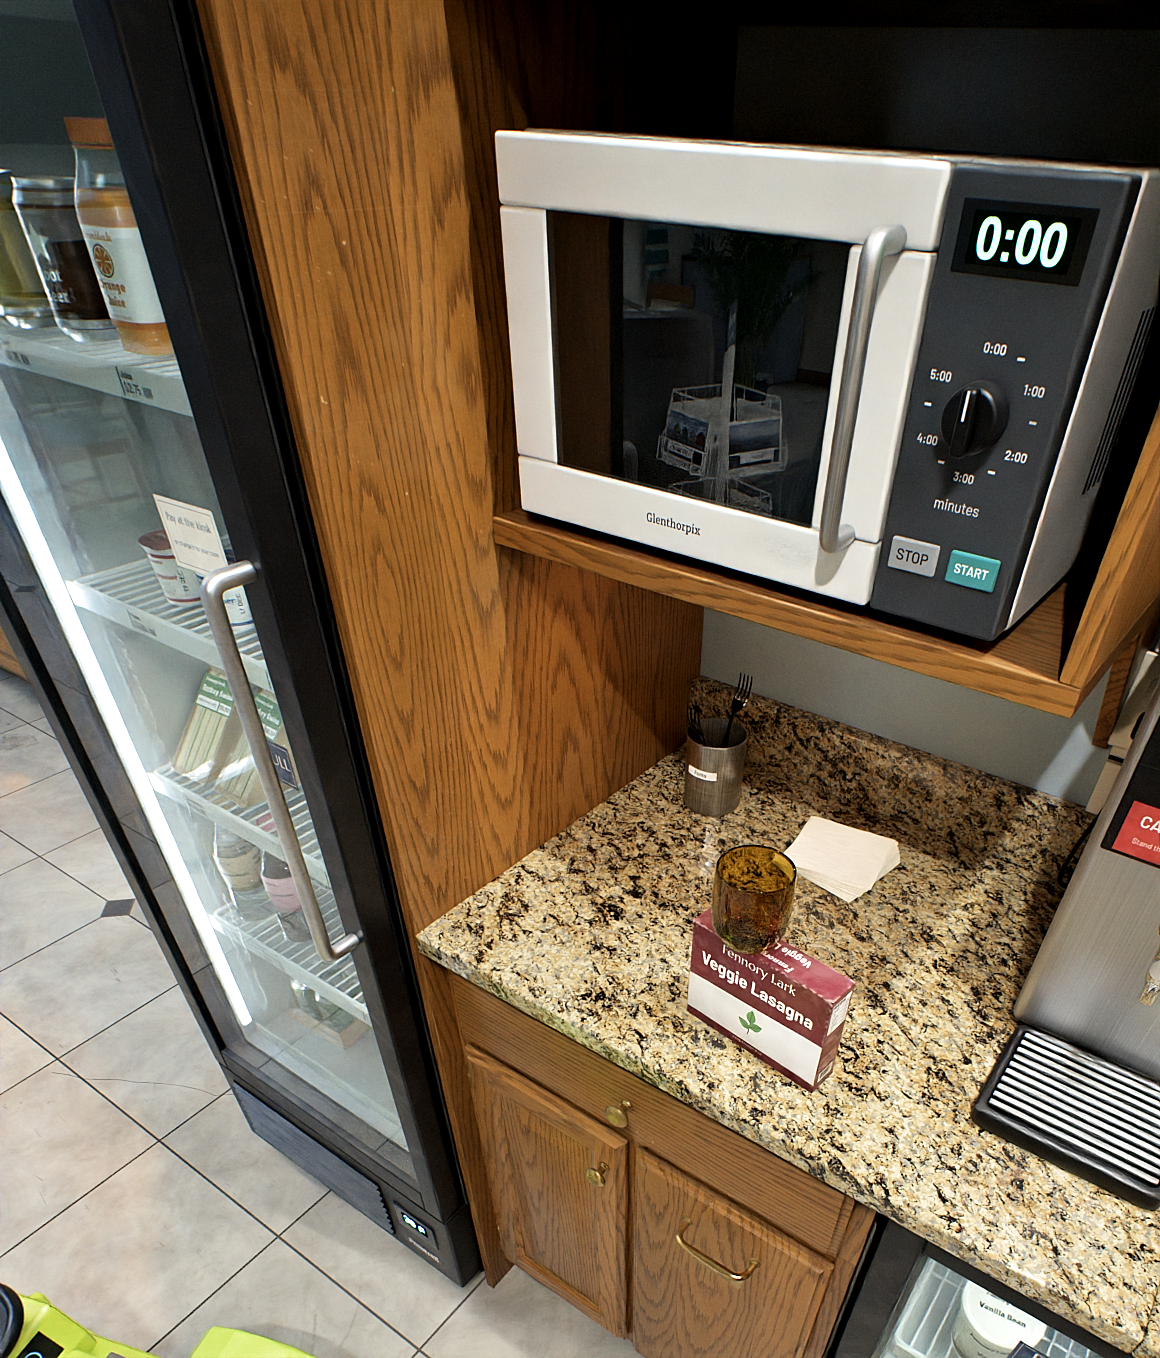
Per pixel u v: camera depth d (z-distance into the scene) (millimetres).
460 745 1000
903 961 1074
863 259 558
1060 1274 787
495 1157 1376
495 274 782
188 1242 1761
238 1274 1717
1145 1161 872
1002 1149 881
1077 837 1152
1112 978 886
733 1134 957
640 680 1248
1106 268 531
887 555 695
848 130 890
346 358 703
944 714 1192
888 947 1091
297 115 603
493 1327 1664
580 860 1191
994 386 586
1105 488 788
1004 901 1167
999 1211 830
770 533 739
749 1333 1217
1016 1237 811
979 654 708
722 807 1270
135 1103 1996
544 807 1185
